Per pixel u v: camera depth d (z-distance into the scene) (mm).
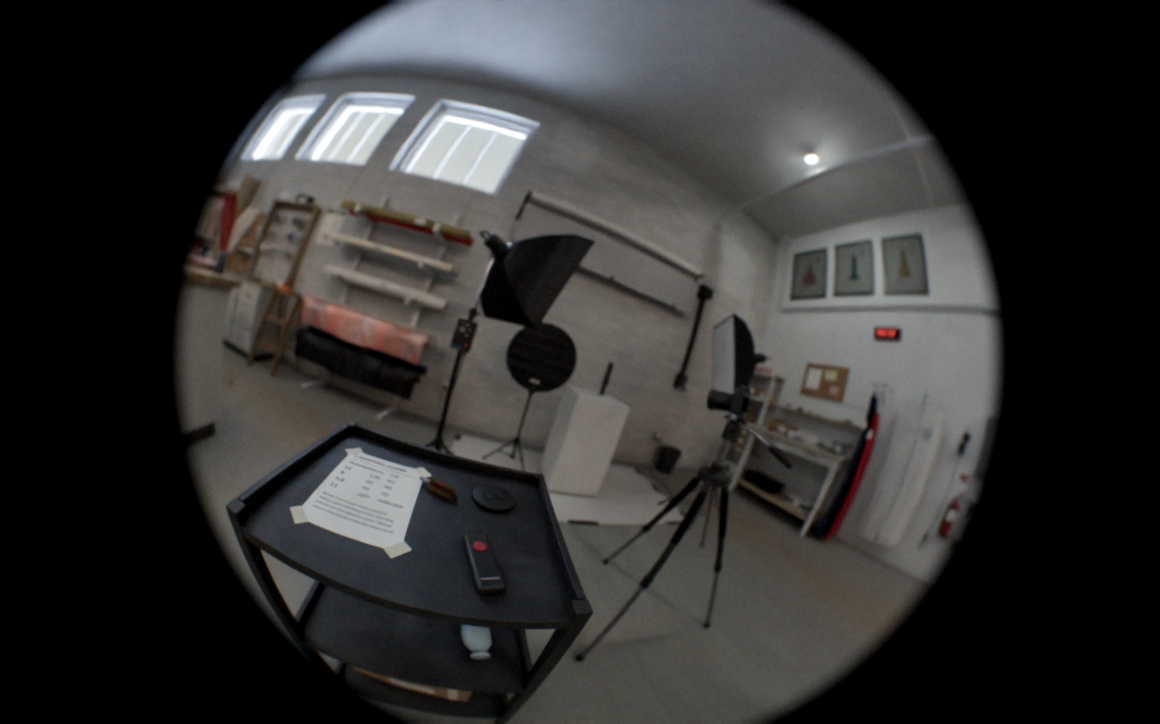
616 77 1768
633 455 3095
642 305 2935
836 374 2365
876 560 1049
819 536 1555
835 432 2187
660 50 1280
